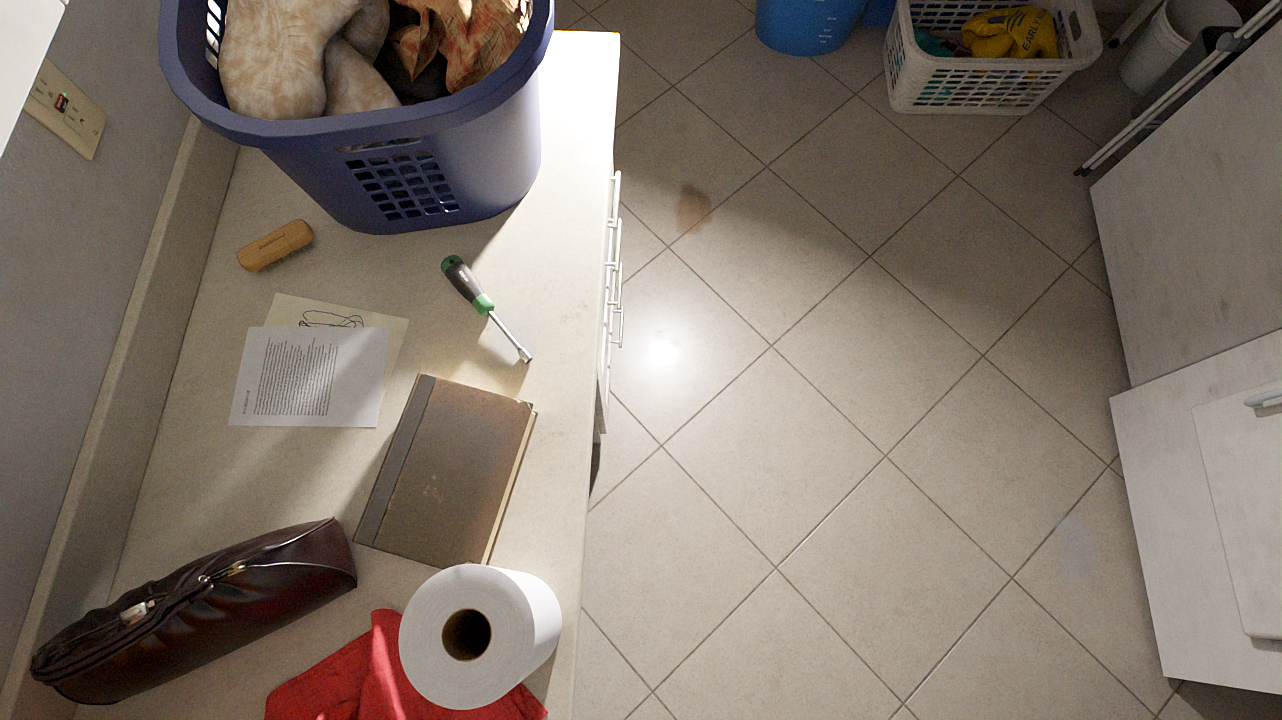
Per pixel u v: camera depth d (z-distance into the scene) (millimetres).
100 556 774
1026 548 1687
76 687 674
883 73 2193
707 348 1871
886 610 1640
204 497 830
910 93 2038
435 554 762
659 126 2122
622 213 2016
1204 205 1592
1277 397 1285
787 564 1678
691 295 1925
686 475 1753
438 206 893
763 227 1999
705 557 1684
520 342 898
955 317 1901
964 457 1766
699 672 1595
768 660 1603
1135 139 2104
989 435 1786
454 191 863
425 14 784
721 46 2231
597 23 2266
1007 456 1767
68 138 722
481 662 555
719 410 1811
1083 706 1566
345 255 943
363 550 808
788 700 1574
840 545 1692
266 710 740
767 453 1772
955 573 1668
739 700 1574
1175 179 1684
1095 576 1664
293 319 910
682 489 1741
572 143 1004
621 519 1716
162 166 869
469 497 784
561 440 853
